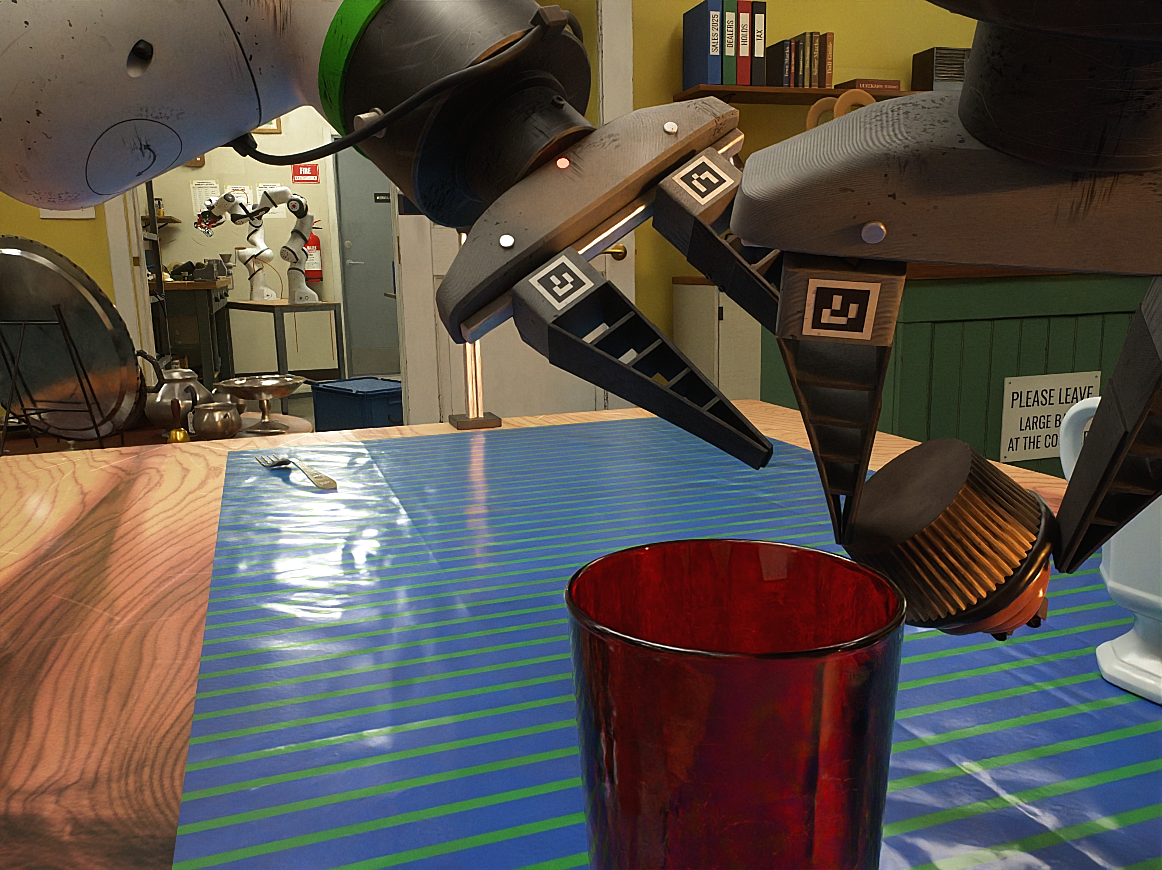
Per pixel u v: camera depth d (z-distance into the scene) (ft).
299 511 2.709
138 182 1.364
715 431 1.135
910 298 6.349
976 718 1.420
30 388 6.365
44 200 1.278
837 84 12.438
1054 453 6.956
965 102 0.714
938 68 12.398
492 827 1.172
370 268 26.744
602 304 1.218
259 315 25.827
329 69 1.287
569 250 1.196
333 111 1.334
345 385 17.012
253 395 6.821
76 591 2.086
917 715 1.432
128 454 3.629
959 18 13.139
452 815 1.199
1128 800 1.205
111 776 1.321
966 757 1.312
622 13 11.075
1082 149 0.648
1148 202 0.687
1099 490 0.906
